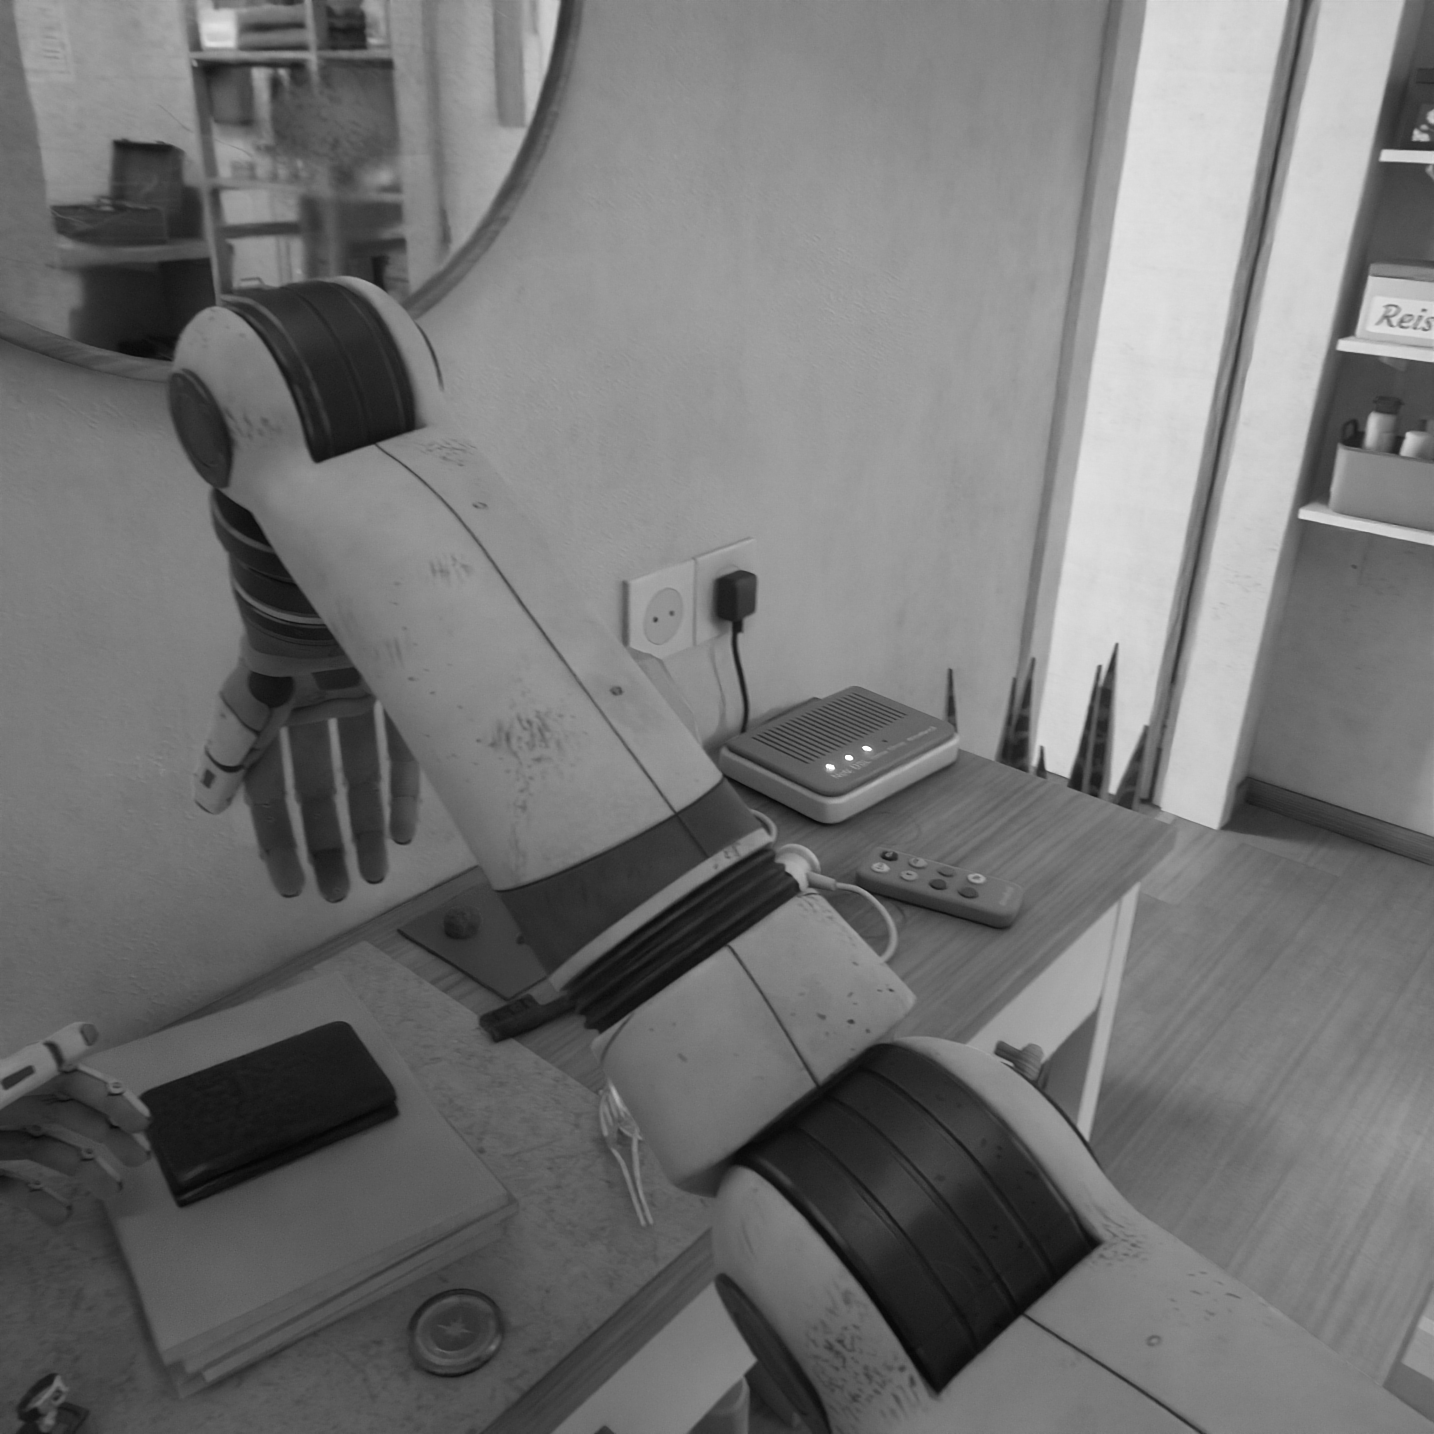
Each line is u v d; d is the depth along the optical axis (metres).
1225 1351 0.263
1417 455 2.240
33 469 0.694
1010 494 1.563
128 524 0.743
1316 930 2.372
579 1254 0.686
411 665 0.368
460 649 0.363
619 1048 0.348
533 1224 0.704
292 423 0.380
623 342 0.997
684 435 1.083
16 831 0.747
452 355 0.879
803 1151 0.324
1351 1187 1.808
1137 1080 1.998
